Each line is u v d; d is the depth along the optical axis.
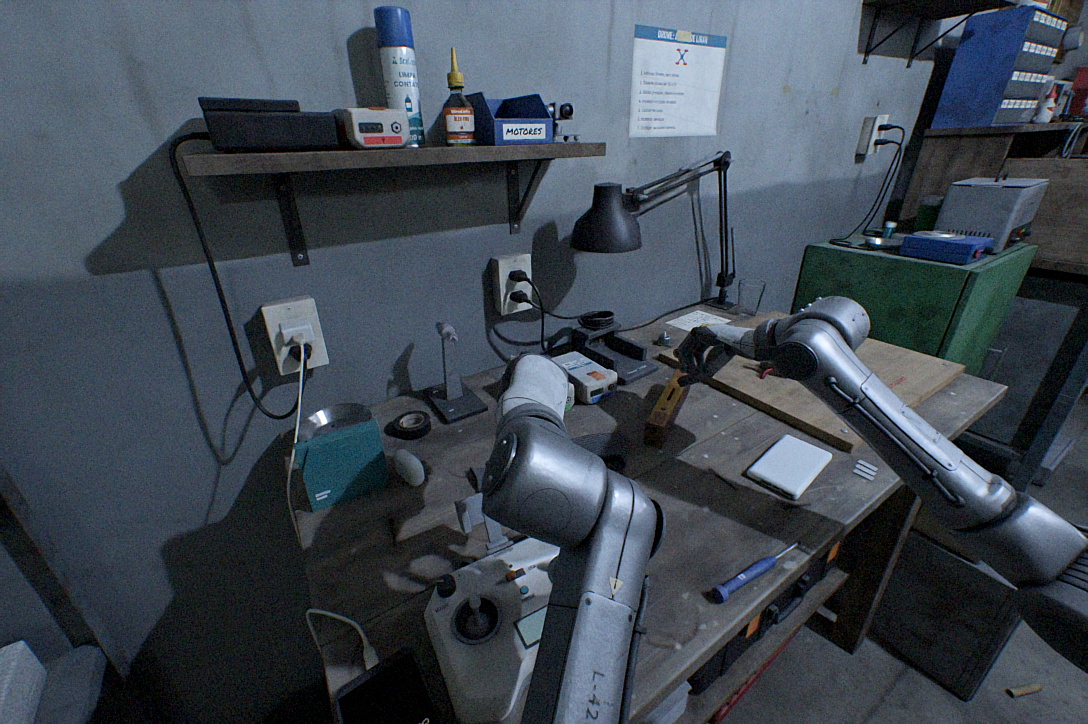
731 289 1.406
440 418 0.809
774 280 1.530
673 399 0.768
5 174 0.528
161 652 0.809
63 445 0.637
